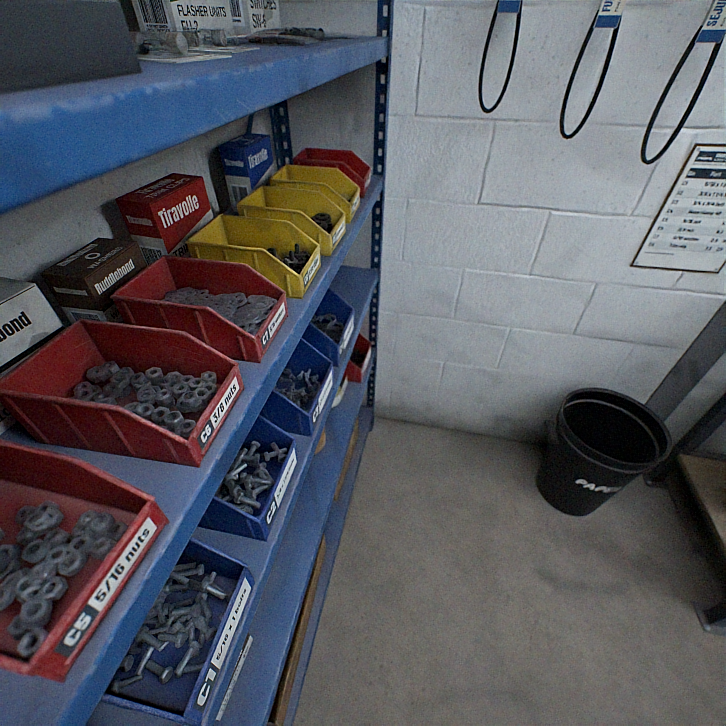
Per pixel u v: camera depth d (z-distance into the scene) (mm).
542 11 810
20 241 464
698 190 955
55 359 376
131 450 352
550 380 1441
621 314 1211
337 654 1122
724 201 960
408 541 1365
